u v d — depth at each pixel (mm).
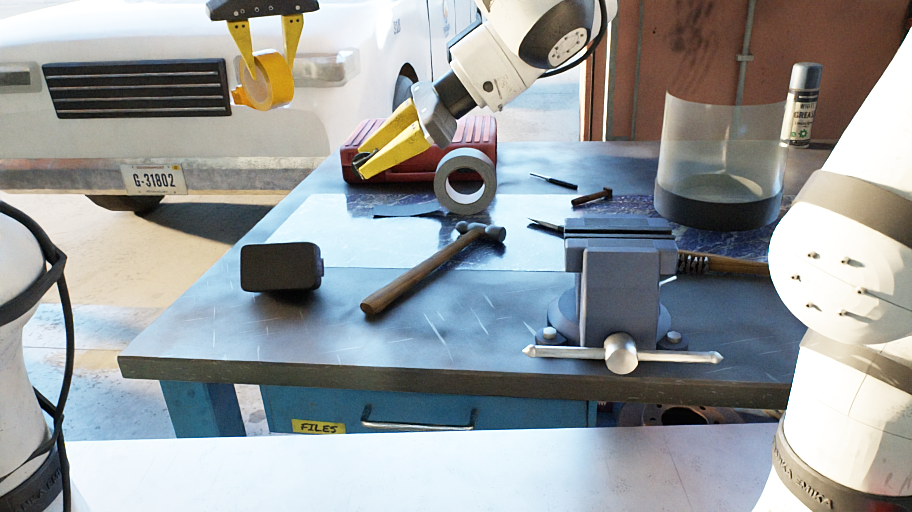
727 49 1883
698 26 1867
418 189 1441
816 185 378
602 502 649
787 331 863
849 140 392
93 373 2497
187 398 941
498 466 701
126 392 2377
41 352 2652
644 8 1865
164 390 940
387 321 935
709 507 637
